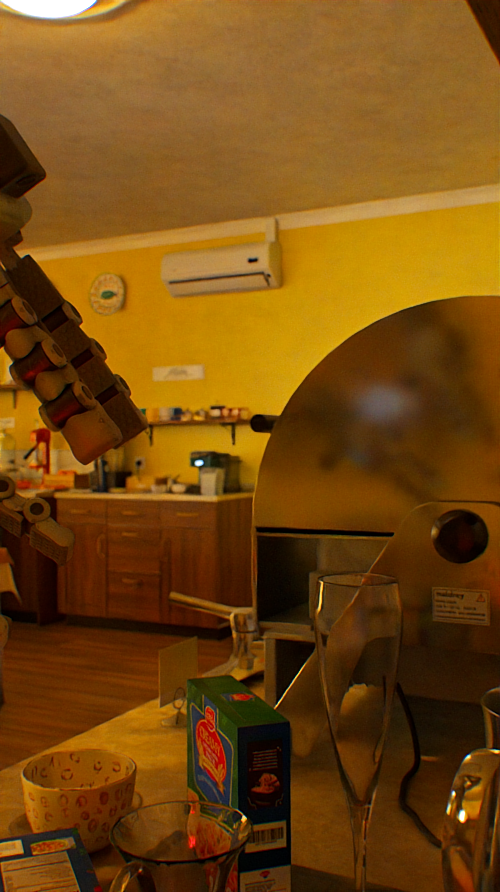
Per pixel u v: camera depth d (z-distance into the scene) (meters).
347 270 5.631
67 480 6.349
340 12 3.101
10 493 0.502
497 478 0.792
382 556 0.824
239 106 3.939
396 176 4.971
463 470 0.805
